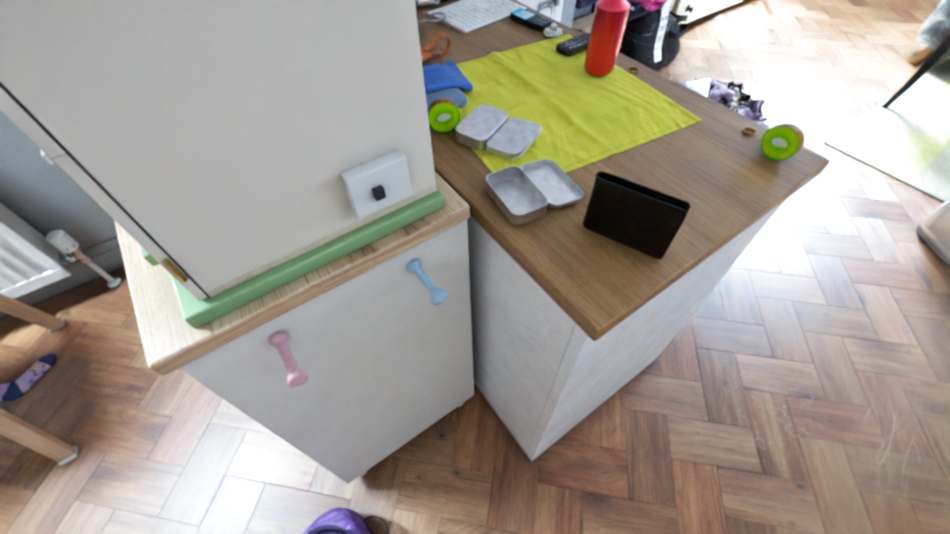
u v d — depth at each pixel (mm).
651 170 639
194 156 327
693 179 626
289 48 317
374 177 426
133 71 271
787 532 966
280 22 302
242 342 465
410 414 931
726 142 682
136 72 272
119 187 310
